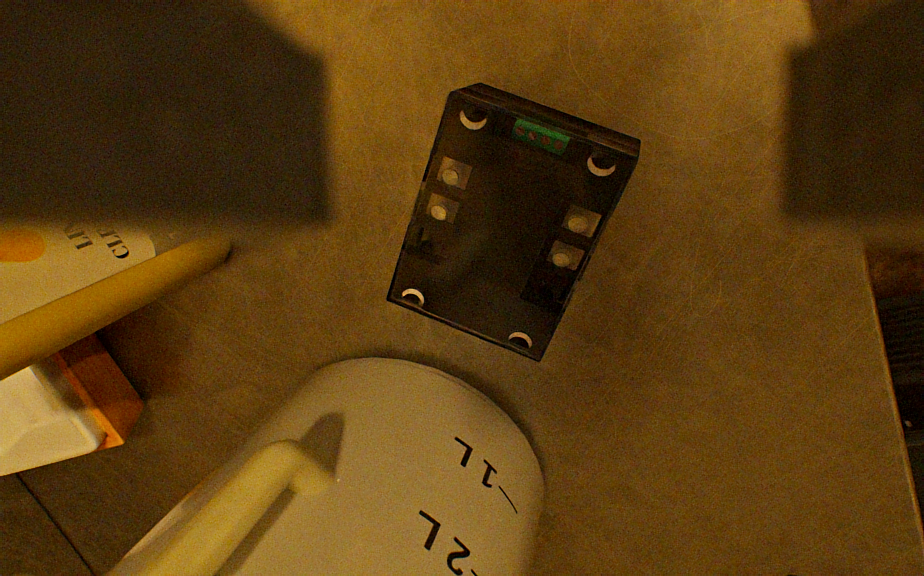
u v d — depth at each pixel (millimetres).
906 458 269
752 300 257
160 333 360
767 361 267
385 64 257
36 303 214
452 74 251
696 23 220
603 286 273
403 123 266
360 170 281
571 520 335
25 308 210
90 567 492
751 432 284
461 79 251
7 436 390
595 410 301
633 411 296
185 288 340
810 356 261
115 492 439
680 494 309
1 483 451
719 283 258
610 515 327
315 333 328
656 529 322
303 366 341
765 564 313
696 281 261
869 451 272
